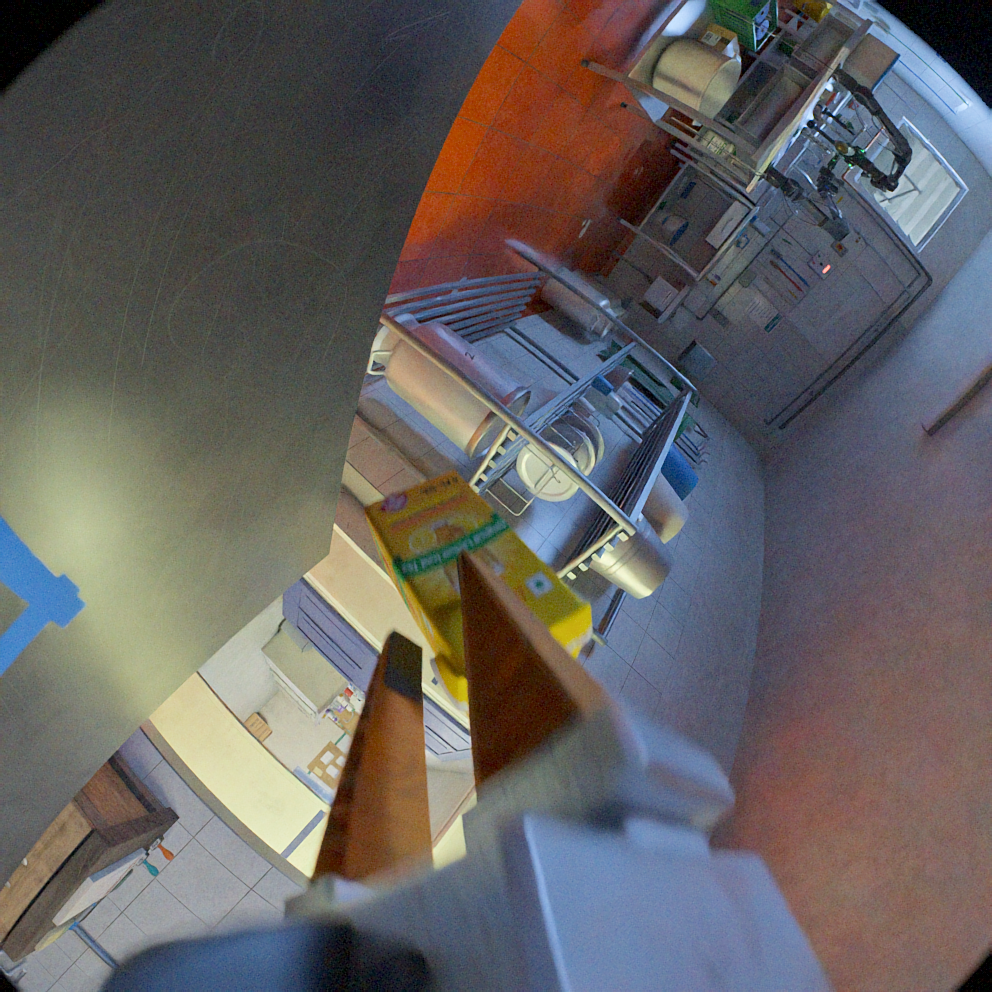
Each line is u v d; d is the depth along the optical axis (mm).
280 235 143
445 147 979
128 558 200
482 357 1357
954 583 842
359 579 2734
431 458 1612
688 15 453
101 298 88
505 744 61
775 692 1553
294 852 1644
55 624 153
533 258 2237
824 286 2282
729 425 3579
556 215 1948
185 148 68
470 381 1104
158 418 161
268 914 602
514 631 80
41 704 156
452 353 1310
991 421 810
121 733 304
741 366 3237
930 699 714
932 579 981
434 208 1245
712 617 1882
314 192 136
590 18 574
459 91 127
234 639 2799
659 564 1288
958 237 945
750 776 1303
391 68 93
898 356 1938
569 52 752
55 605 148
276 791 1804
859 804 730
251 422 236
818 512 2163
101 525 162
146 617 256
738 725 1586
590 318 2721
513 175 1364
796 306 2534
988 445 818
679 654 1647
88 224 59
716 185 2299
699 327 3265
